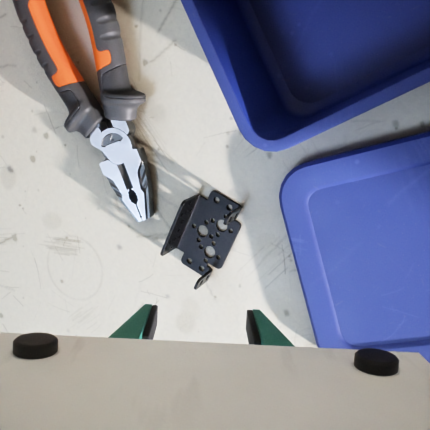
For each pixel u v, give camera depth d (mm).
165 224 398
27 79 418
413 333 336
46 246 443
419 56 309
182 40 364
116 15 366
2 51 421
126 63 372
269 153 358
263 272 376
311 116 334
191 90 369
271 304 379
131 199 391
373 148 321
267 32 339
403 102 321
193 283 399
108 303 431
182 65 368
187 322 407
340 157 329
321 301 352
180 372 74
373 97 267
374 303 341
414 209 321
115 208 411
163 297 411
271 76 340
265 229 369
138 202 388
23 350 76
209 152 373
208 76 363
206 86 365
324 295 350
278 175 358
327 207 340
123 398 66
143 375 73
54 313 455
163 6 365
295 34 333
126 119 372
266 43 340
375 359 78
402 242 327
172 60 370
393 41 313
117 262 420
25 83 419
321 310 353
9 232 455
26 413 61
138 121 389
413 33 309
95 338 85
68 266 439
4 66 423
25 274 458
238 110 295
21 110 426
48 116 417
